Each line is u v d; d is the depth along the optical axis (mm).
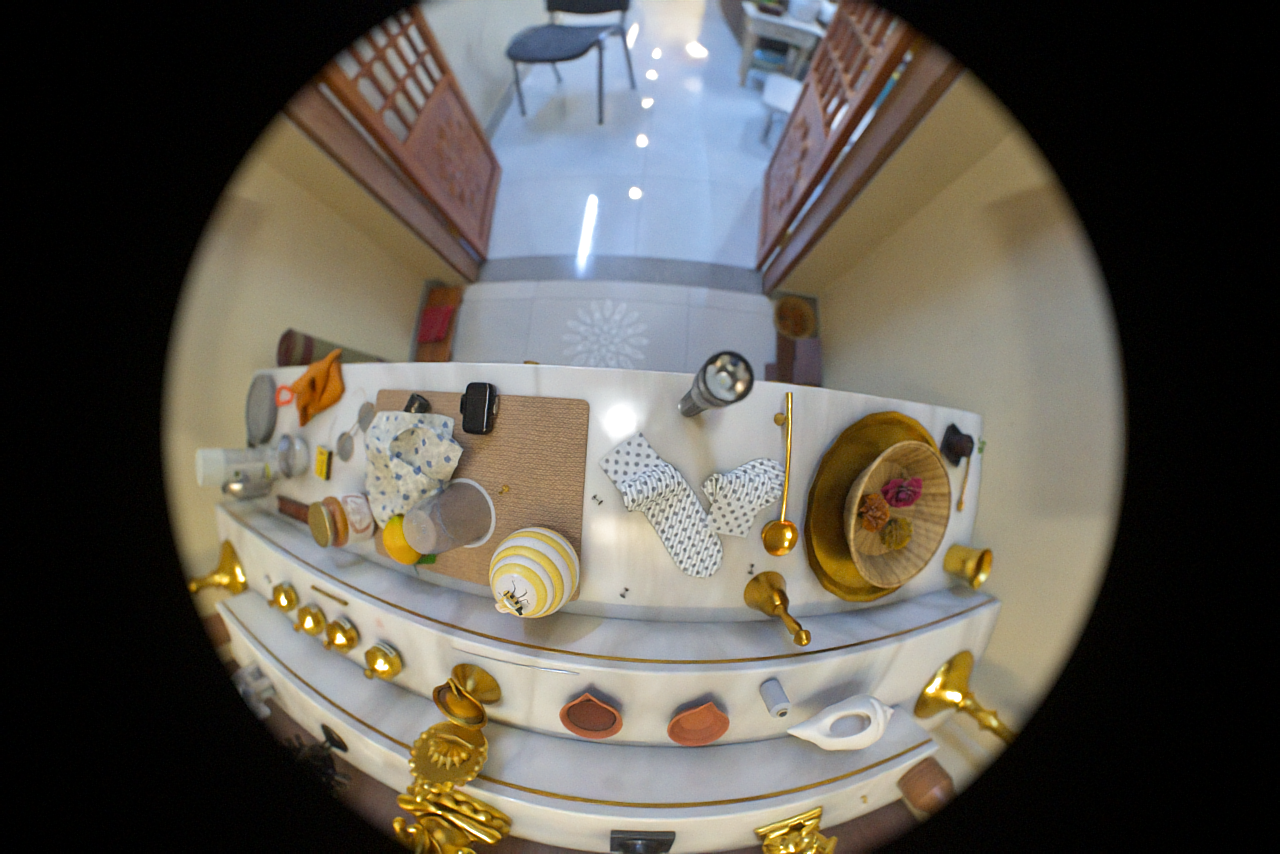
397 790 155
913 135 301
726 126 1205
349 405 393
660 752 256
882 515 343
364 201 540
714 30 1262
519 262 1176
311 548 341
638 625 365
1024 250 240
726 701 270
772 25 716
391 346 964
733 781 204
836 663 270
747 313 1165
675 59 1236
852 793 155
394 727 197
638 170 1192
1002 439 342
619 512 387
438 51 443
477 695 249
